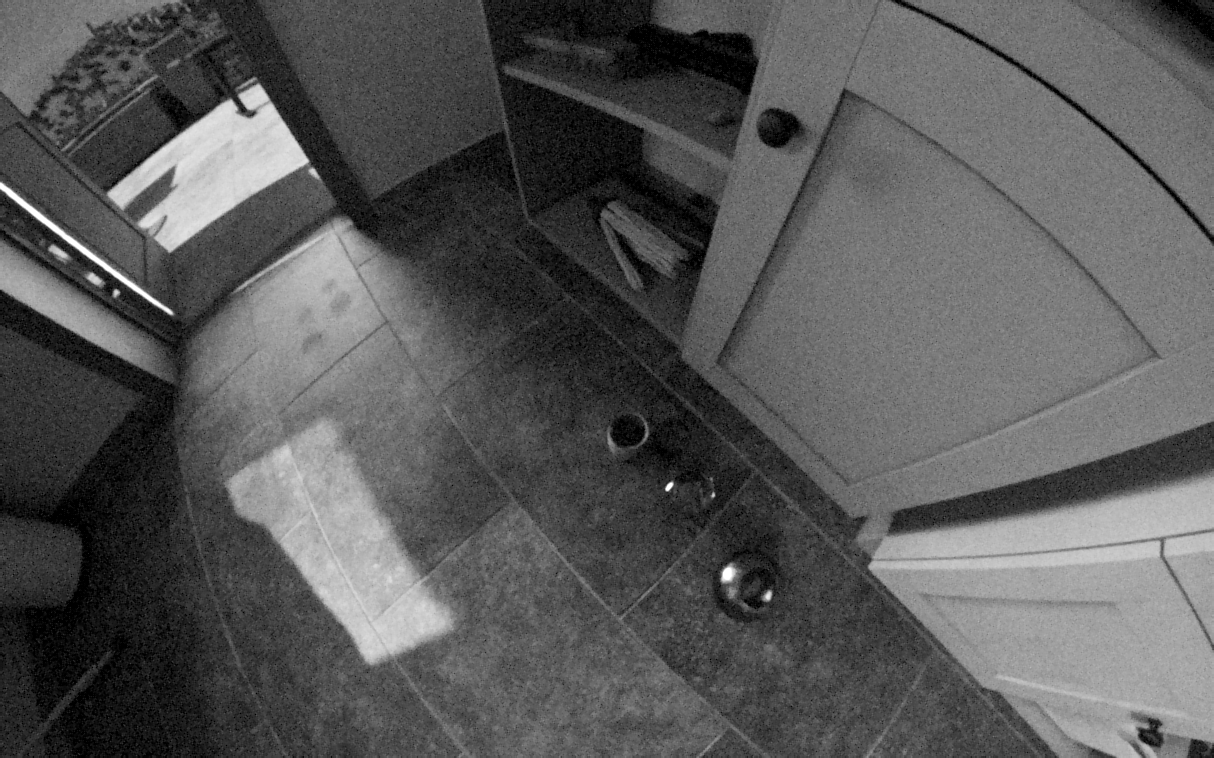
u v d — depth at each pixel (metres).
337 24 0.510
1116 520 0.175
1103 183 0.103
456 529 0.640
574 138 0.735
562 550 0.635
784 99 0.235
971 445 0.296
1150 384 0.124
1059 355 0.184
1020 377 0.222
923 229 0.228
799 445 0.568
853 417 0.436
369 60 0.633
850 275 0.314
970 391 0.274
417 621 0.562
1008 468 0.267
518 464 0.698
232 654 0.472
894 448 0.405
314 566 0.582
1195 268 0.075
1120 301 0.124
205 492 0.613
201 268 0.947
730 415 0.756
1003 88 0.119
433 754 0.458
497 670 0.538
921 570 0.412
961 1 0.102
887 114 0.191
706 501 0.618
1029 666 0.309
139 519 0.551
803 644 0.568
